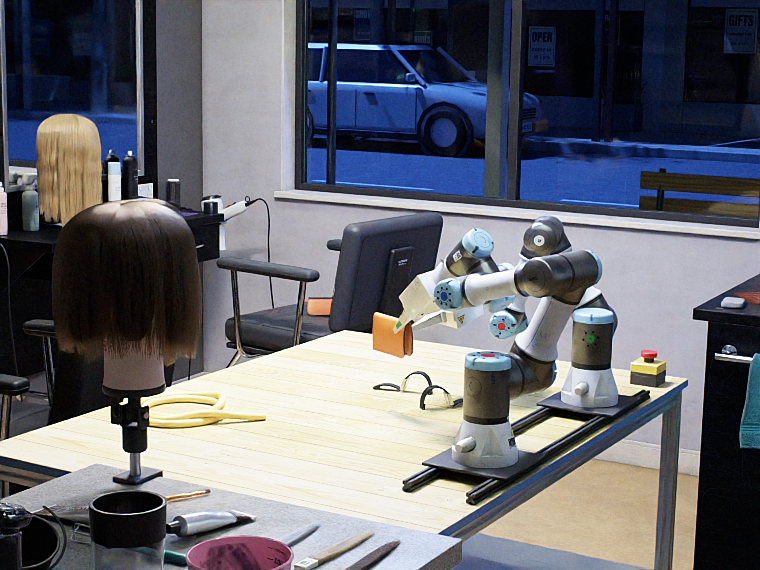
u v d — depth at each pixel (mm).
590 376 3185
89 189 4844
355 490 2669
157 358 2092
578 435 3001
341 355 3761
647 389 3460
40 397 5234
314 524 2005
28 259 5012
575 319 3195
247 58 5939
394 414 3197
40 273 5215
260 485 2688
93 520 1737
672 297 5187
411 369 3621
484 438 2731
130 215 2061
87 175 4839
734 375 3882
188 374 6197
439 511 2561
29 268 5238
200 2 6001
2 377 3354
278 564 1774
